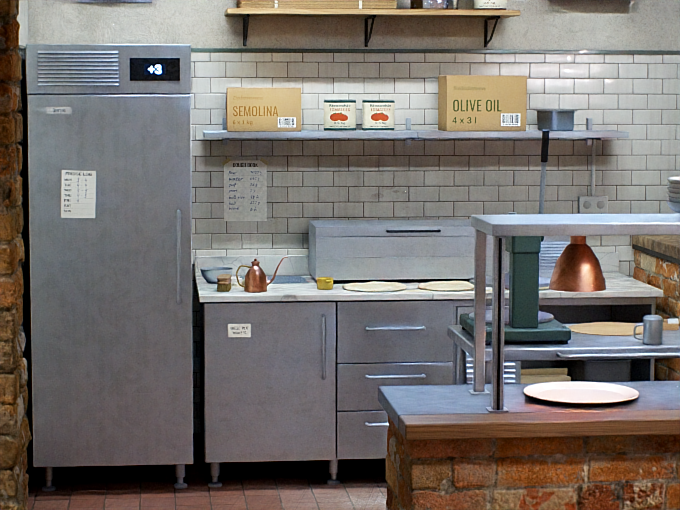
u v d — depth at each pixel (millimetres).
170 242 7593
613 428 4579
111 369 7622
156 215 7575
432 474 4592
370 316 7751
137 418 7657
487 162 8551
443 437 4531
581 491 4636
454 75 8191
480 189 8561
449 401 4842
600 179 8622
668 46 8599
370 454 7815
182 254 7604
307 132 8116
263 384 7724
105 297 7587
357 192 8496
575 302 7888
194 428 8528
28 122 7474
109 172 7533
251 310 7684
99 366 7615
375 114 8218
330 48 8417
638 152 8629
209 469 8202
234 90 8086
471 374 7849
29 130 7477
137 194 7556
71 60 7463
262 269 7800
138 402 7650
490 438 4548
